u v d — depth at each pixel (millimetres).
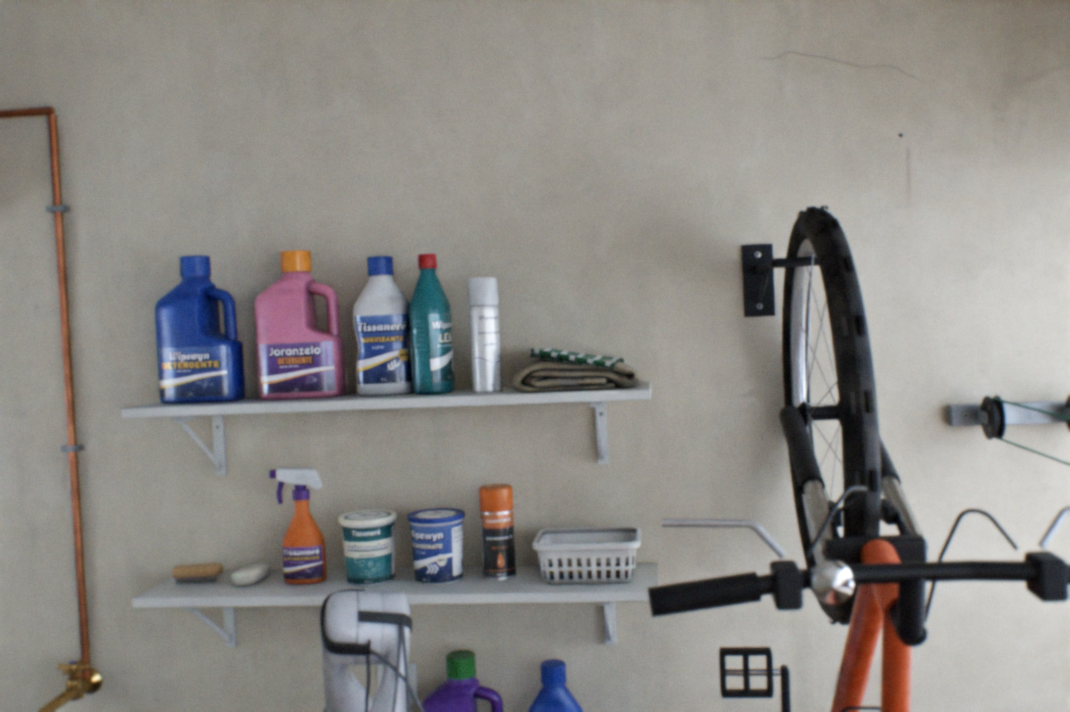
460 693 1971
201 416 2019
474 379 1917
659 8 1994
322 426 2105
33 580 2191
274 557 2128
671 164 2003
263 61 2088
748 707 2028
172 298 1980
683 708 2043
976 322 1950
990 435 1869
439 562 1931
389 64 2059
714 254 2001
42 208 2155
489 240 2050
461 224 2055
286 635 2132
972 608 1972
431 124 2054
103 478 2164
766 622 2018
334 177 2081
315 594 1911
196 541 2146
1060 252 1928
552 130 2027
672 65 1995
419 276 1944
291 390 1960
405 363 1949
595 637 2058
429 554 1930
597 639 2057
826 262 1432
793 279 1819
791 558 2007
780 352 1994
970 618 1973
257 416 2120
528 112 2031
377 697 1281
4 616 2202
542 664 1983
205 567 2027
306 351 1957
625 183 2015
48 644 2193
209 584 2023
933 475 1970
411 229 2067
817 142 1970
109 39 2124
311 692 2130
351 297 2087
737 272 1997
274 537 2126
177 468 2144
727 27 1981
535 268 2042
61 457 2173
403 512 2092
